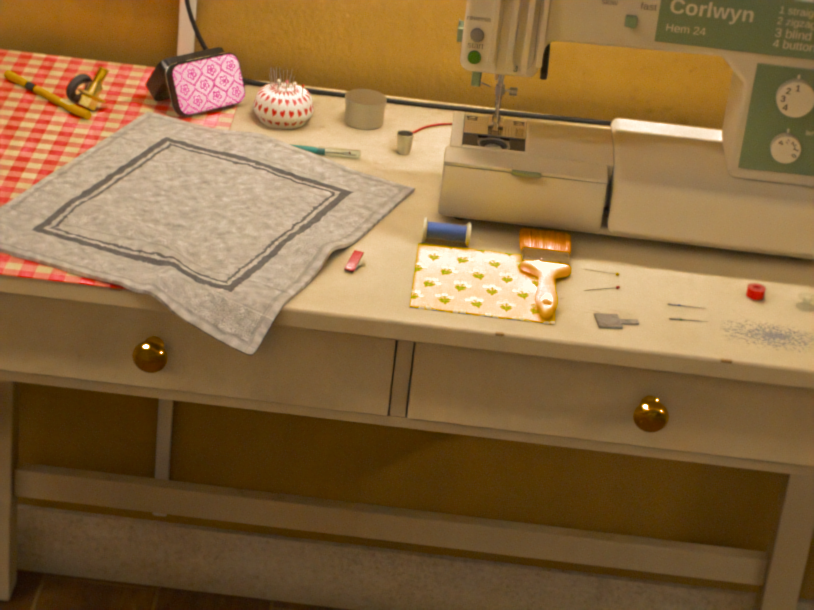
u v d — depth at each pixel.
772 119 2.215
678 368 2.073
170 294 2.064
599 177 2.225
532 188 2.230
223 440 2.816
